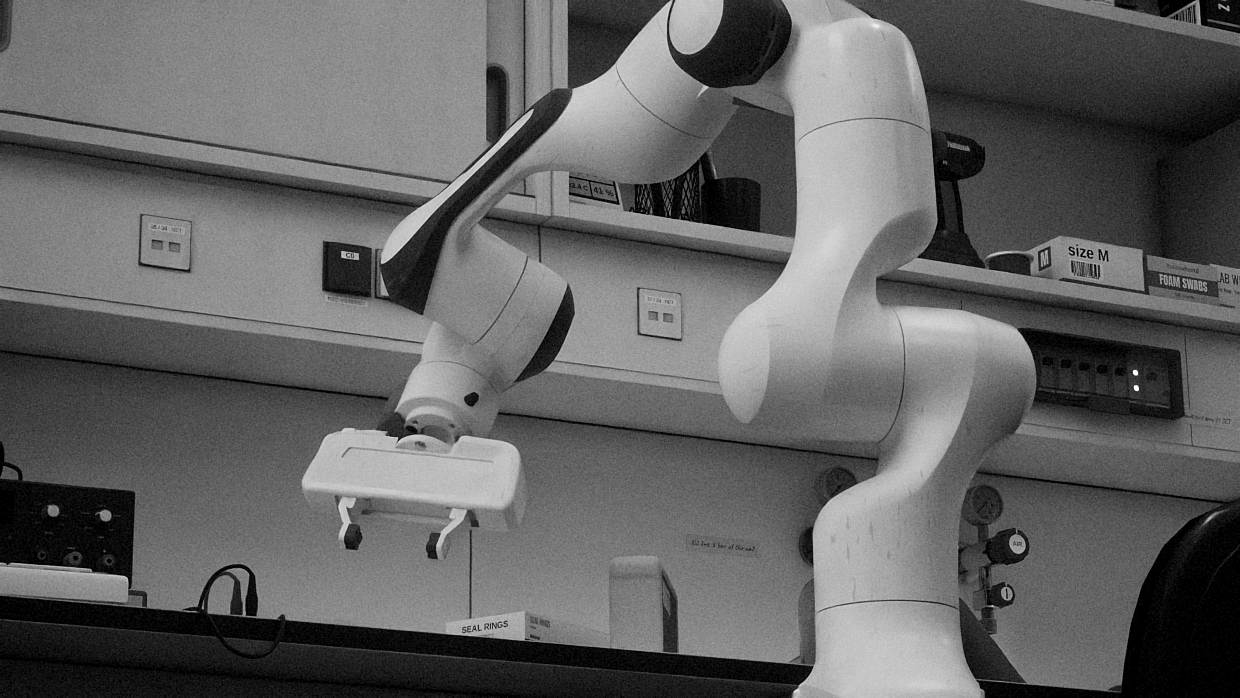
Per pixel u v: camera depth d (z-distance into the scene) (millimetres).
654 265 3414
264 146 3194
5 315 3089
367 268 3232
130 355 3234
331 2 3279
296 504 3327
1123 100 4068
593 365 3342
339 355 3243
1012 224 4028
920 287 3584
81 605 2362
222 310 3148
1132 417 3682
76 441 3226
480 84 3341
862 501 2277
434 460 2697
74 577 2422
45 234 3077
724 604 3551
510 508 2646
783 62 2444
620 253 3397
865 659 2208
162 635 2397
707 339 3422
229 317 3151
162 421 3278
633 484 3536
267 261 3187
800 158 2403
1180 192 4113
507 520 2651
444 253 2684
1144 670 2501
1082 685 3764
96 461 3231
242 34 3217
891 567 2255
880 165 2359
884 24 2422
